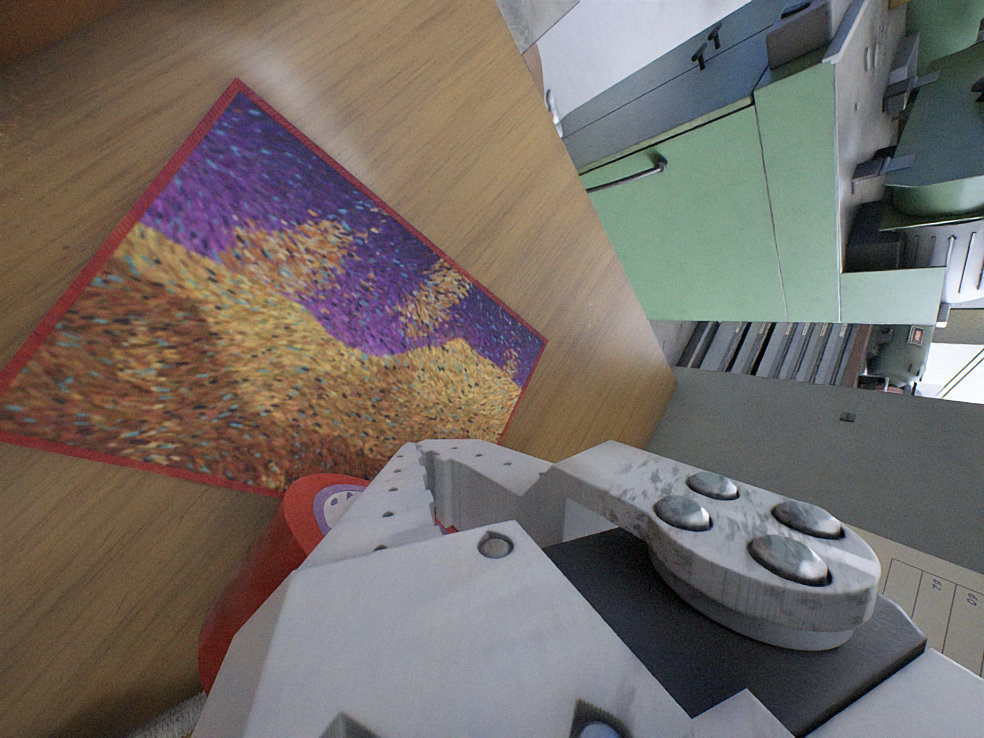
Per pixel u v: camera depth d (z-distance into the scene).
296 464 0.160
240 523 0.151
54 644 0.121
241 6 0.131
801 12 0.475
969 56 0.626
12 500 0.112
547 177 0.236
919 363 1.574
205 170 0.129
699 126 0.594
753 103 0.533
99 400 0.119
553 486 0.054
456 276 0.200
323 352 0.161
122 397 0.123
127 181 0.118
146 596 0.135
